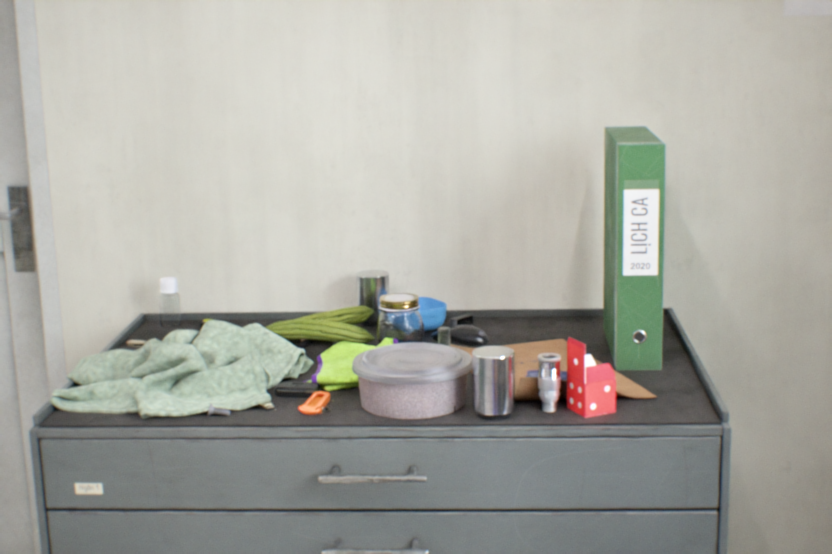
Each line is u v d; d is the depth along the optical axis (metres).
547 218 2.371
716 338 2.404
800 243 2.354
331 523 1.854
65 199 2.417
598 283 2.393
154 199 2.407
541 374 1.847
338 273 2.418
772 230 2.352
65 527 1.880
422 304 2.374
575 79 2.312
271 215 2.400
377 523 1.850
